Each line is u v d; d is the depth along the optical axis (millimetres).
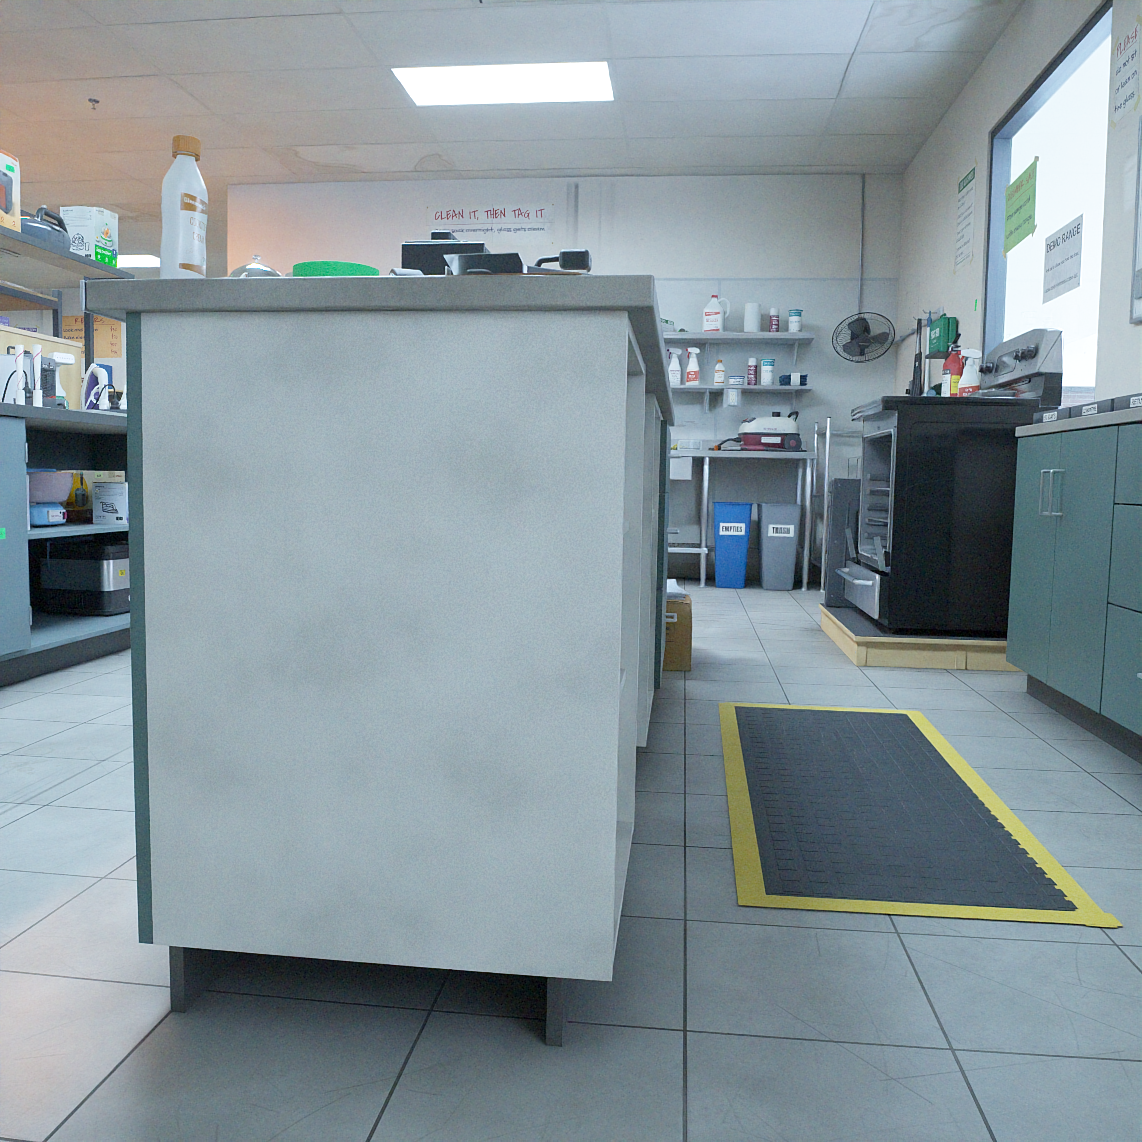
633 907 1643
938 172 5918
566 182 7194
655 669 2793
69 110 5949
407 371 1162
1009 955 1487
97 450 4583
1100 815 2136
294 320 1173
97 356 11805
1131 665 2464
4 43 5000
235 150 6686
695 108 5801
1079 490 2824
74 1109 1080
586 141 6421
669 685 3447
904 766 2481
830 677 3639
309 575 1196
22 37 4930
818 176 6989
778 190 7029
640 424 1653
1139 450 2452
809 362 7097
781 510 6494
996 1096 1137
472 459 1162
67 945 1461
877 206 6960
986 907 1652
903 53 4969
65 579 3998
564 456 1149
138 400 1204
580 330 1136
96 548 3965
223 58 5186
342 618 1196
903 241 6866
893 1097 1134
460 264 1159
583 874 1187
